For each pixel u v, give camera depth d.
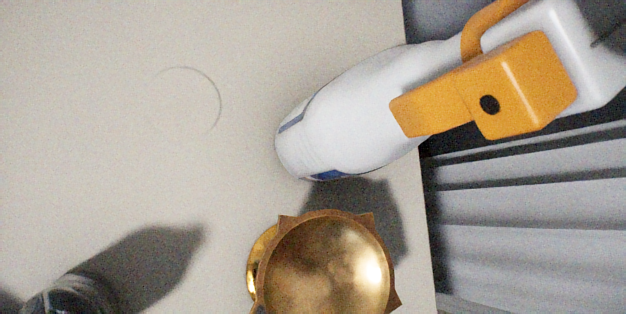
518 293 0.470
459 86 0.095
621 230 0.335
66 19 0.266
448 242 0.561
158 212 0.270
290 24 0.311
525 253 0.445
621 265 0.347
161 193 0.272
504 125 0.091
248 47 0.300
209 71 0.290
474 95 0.093
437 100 0.125
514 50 0.085
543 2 0.088
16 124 0.251
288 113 0.303
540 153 0.453
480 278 0.528
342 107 0.208
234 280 0.279
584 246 0.381
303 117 0.238
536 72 0.085
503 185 0.483
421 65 0.180
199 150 0.282
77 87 0.264
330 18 0.322
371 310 0.247
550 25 0.087
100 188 0.261
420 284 0.319
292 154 0.265
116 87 0.271
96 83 0.267
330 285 0.249
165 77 0.280
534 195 0.436
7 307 0.238
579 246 0.386
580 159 0.411
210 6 0.295
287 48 0.309
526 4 0.109
